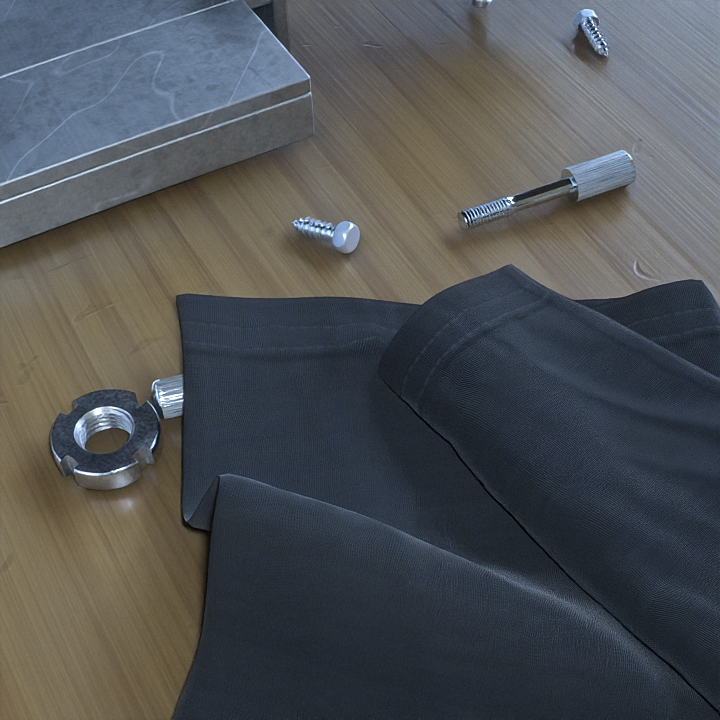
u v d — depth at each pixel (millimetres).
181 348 350
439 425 313
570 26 440
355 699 265
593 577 277
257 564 266
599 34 427
